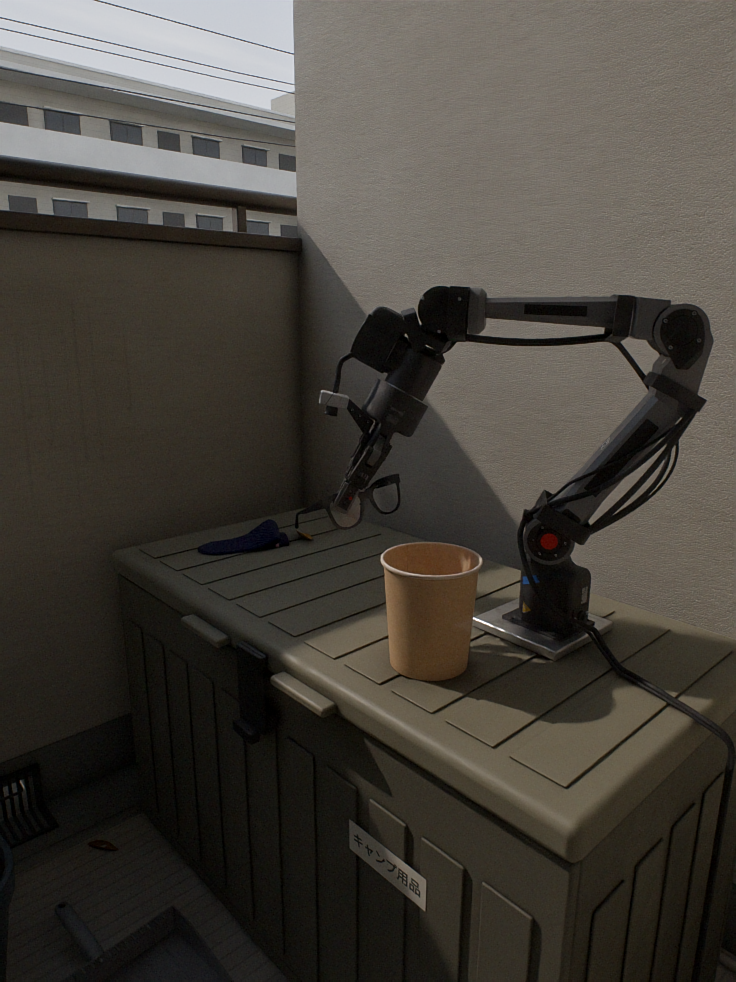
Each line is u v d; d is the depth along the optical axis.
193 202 1.457
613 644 0.878
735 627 0.990
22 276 1.198
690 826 0.769
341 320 1.504
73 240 1.243
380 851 0.775
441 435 1.345
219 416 1.516
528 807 0.597
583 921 0.618
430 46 1.209
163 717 1.183
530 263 1.136
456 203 1.225
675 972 0.855
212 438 1.515
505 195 1.149
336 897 0.863
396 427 0.853
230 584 1.067
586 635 0.874
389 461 1.467
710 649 0.865
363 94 1.345
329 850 0.856
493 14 1.108
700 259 0.941
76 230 1.229
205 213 29.013
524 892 0.627
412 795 0.723
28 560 1.295
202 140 28.257
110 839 1.307
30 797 1.371
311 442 1.657
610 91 0.991
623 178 0.999
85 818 1.359
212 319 1.461
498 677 0.801
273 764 0.924
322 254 1.513
